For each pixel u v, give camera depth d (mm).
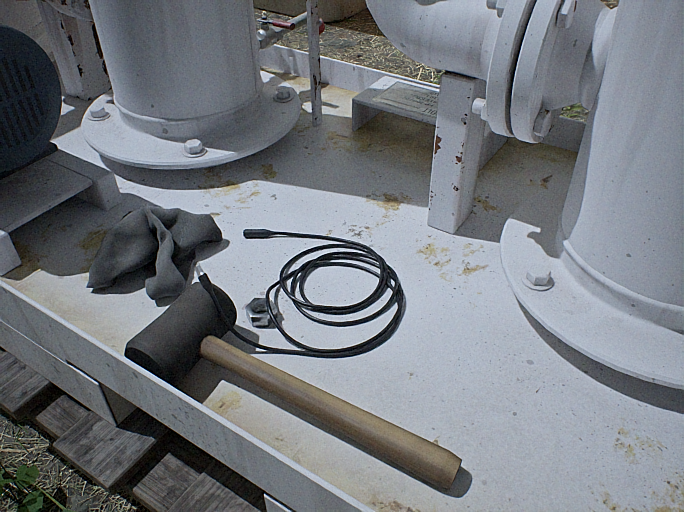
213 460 693
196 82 847
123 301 699
